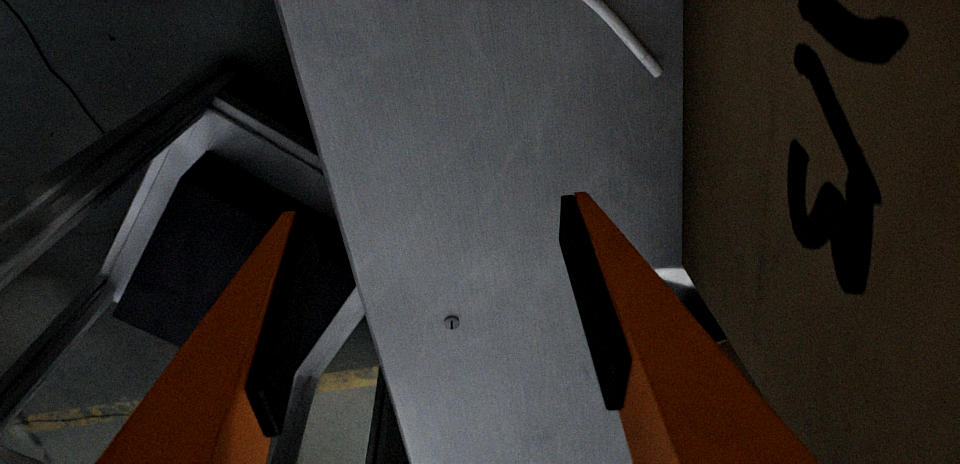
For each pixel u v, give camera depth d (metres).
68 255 1.124
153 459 0.053
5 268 0.453
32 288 1.154
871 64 0.129
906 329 0.132
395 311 0.296
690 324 0.065
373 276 0.286
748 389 0.057
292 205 0.910
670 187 0.271
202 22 0.943
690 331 0.064
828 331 0.165
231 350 0.064
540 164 0.263
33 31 0.936
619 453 0.350
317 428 1.358
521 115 0.253
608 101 0.252
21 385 0.775
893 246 0.132
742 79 0.194
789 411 0.195
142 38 0.950
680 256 0.289
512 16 0.234
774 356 0.202
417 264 0.284
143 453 0.054
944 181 0.114
